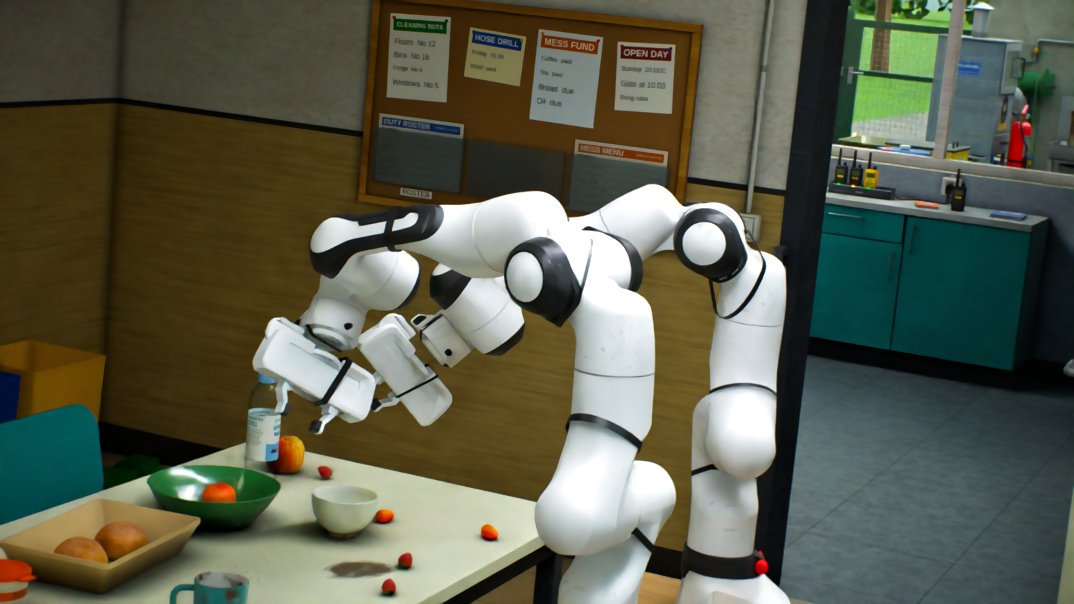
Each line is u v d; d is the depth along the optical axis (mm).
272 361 2857
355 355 6124
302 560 3283
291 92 6112
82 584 3026
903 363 9283
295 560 3279
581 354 2589
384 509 3544
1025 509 6948
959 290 9057
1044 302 9339
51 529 3179
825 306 9344
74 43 6152
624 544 2644
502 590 5527
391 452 6110
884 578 5975
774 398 3084
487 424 5951
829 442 7691
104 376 6558
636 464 2676
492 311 3137
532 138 5758
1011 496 7113
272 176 6178
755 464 3017
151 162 6372
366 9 5962
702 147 5548
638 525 2619
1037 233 9025
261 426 3689
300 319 2977
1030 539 6564
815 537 6349
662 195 3075
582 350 2587
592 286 2594
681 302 5631
